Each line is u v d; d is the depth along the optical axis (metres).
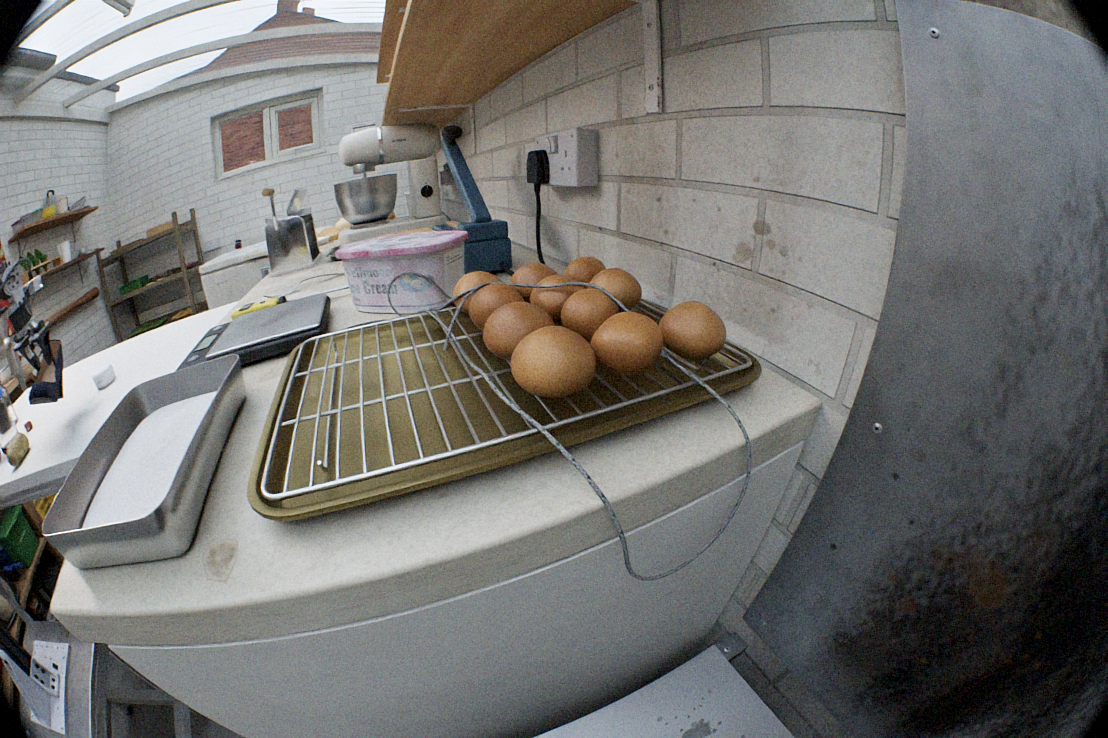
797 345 0.298
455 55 0.493
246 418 0.269
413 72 0.551
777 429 0.259
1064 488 0.082
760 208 0.295
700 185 0.350
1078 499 0.069
